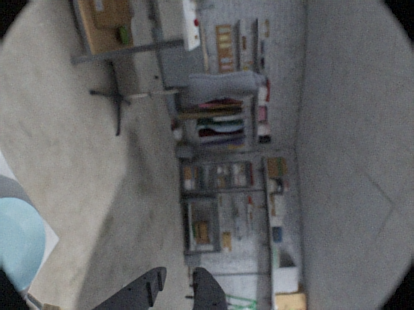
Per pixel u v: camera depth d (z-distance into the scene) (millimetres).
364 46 2085
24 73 998
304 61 3856
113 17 1345
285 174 4693
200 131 4414
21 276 211
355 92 2397
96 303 1428
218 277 4833
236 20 3561
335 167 3070
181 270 4123
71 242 1285
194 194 4747
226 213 4932
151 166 2938
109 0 1282
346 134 2701
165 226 3358
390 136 1870
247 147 4924
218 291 81
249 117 4526
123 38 1790
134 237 2227
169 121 4126
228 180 4987
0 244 196
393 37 1599
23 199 248
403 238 1680
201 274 95
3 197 218
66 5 1310
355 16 2123
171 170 3997
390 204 1897
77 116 1463
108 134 1883
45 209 1107
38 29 1073
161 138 3510
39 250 246
